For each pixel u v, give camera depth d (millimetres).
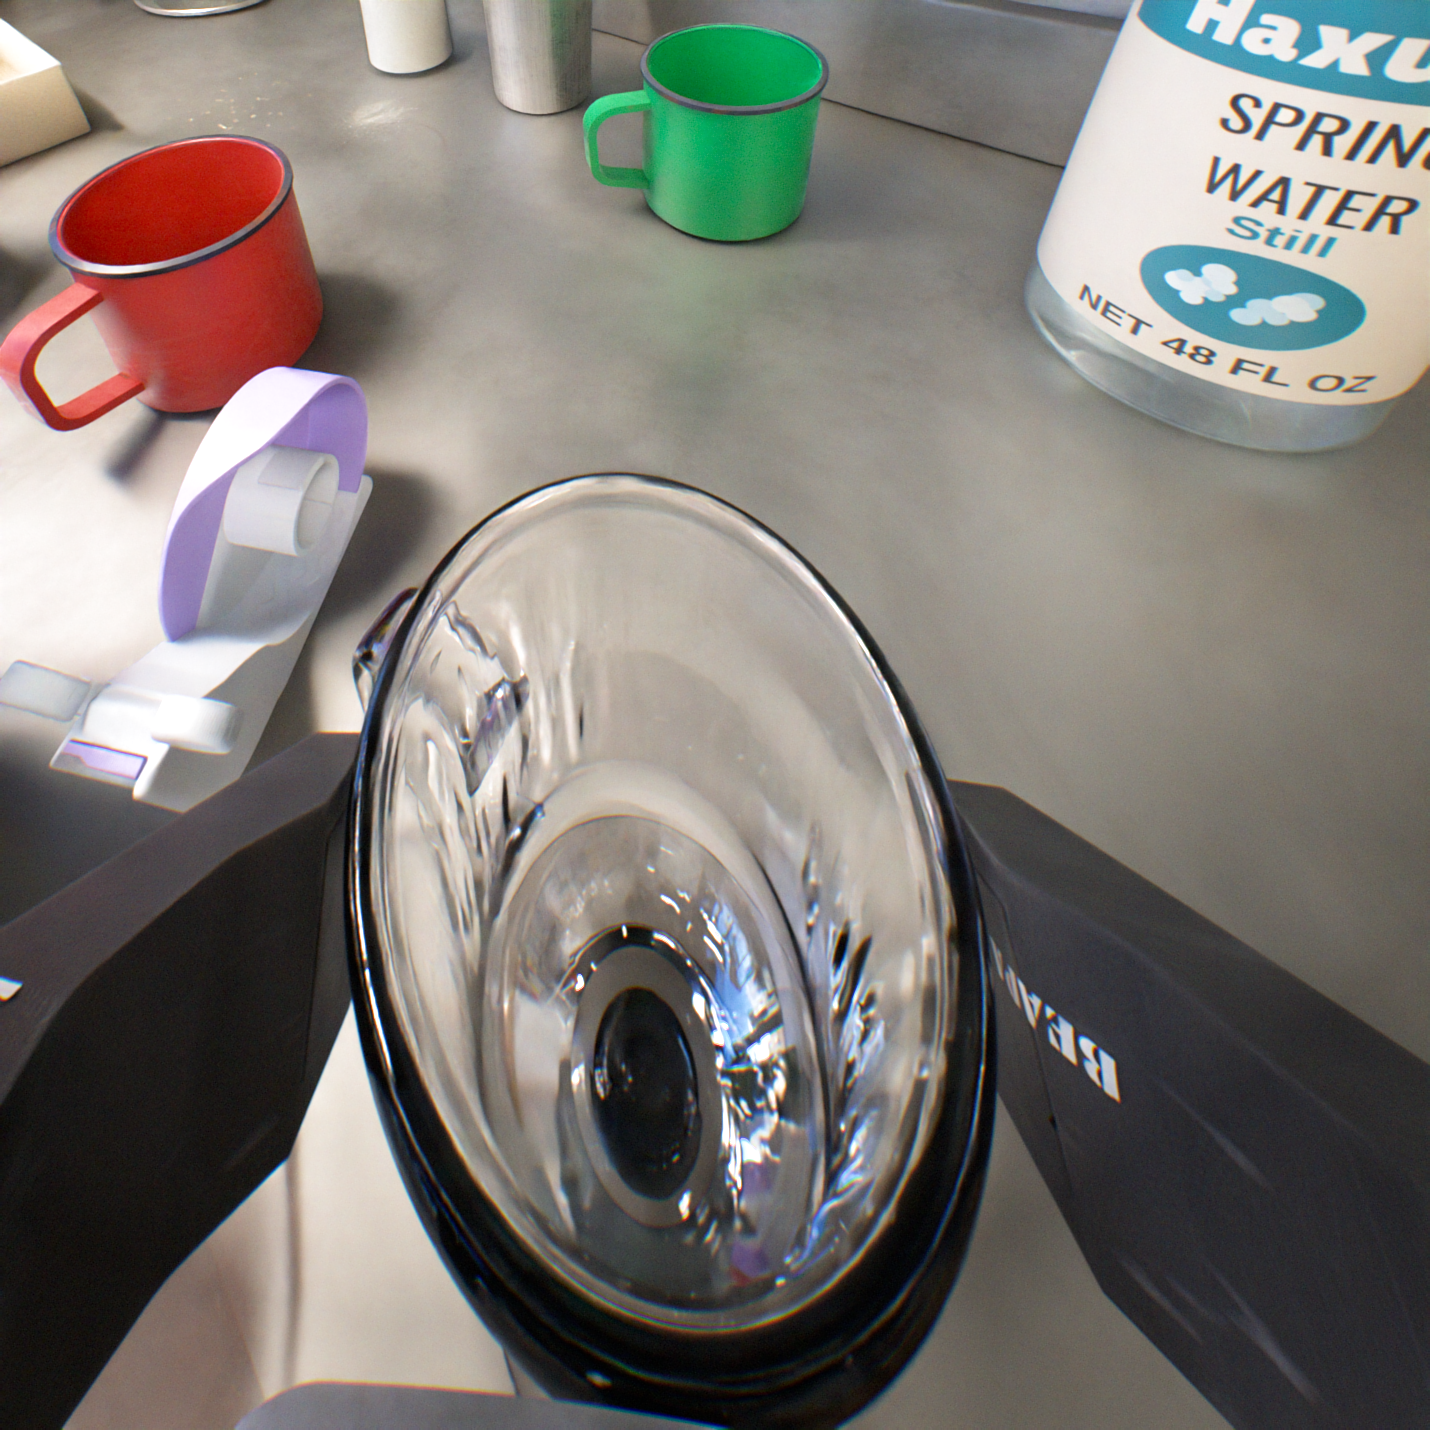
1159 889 103
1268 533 288
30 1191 81
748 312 367
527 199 444
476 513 297
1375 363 280
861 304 368
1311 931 219
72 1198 85
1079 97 419
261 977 103
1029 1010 101
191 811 111
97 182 345
